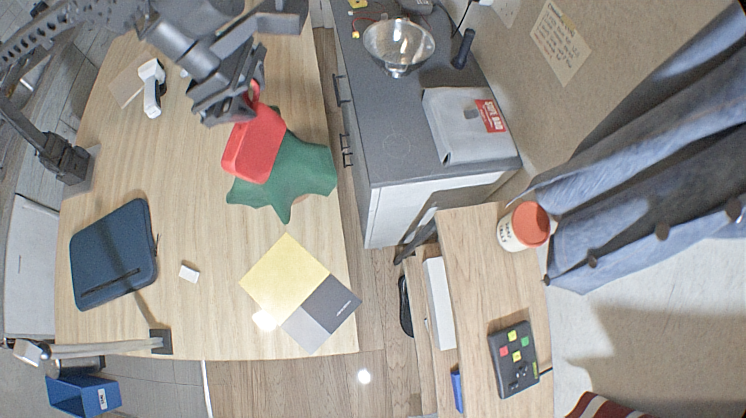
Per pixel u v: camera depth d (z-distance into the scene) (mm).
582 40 308
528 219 493
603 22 248
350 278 1360
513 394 448
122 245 601
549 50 401
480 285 550
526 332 484
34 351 221
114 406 1145
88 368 1167
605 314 347
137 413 1200
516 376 459
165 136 717
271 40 790
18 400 716
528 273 545
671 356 180
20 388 767
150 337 547
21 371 824
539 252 569
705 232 102
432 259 808
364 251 1393
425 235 737
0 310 542
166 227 635
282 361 1267
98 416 1186
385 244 1258
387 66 593
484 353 507
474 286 551
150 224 628
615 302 324
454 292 552
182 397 1229
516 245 516
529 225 490
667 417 145
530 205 501
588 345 384
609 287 343
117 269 585
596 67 301
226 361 1281
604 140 205
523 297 531
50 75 843
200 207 641
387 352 1242
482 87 586
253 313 562
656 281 236
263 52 336
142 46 879
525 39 462
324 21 1825
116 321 574
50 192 922
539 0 370
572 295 449
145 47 873
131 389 1247
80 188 689
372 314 1302
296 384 1228
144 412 1202
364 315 1304
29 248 758
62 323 580
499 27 538
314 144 497
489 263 561
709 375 96
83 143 760
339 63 984
